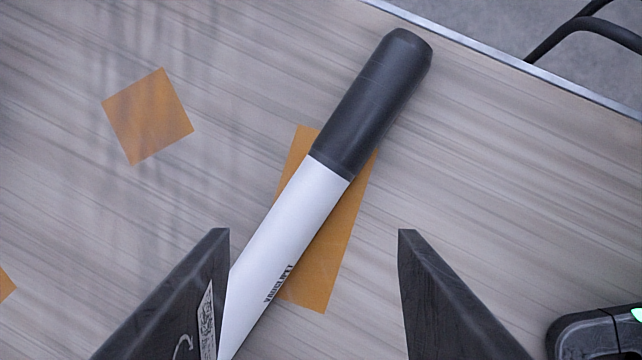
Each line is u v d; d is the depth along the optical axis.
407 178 0.161
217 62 0.170
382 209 0.162
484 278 0.157
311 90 0.166
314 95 0.165
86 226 0.176
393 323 0.160
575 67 0.911
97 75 0.176
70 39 0.178
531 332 0.154
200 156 0.170
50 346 0.176
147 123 0.173
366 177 0.162
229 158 0.169
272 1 0.168
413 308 0.102
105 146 0.175
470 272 0.157
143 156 0.173
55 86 0.179
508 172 0.156
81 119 0.177
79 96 0.177
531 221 0.155
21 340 0.178
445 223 0.159
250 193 0.168
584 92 0.155
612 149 0.152
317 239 0.164
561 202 0.154
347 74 0.164
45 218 0.178
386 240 0.161
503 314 0.156
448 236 0.158
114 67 0.176
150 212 0.172
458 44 0.160
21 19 0.181
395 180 0.161
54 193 0.178
